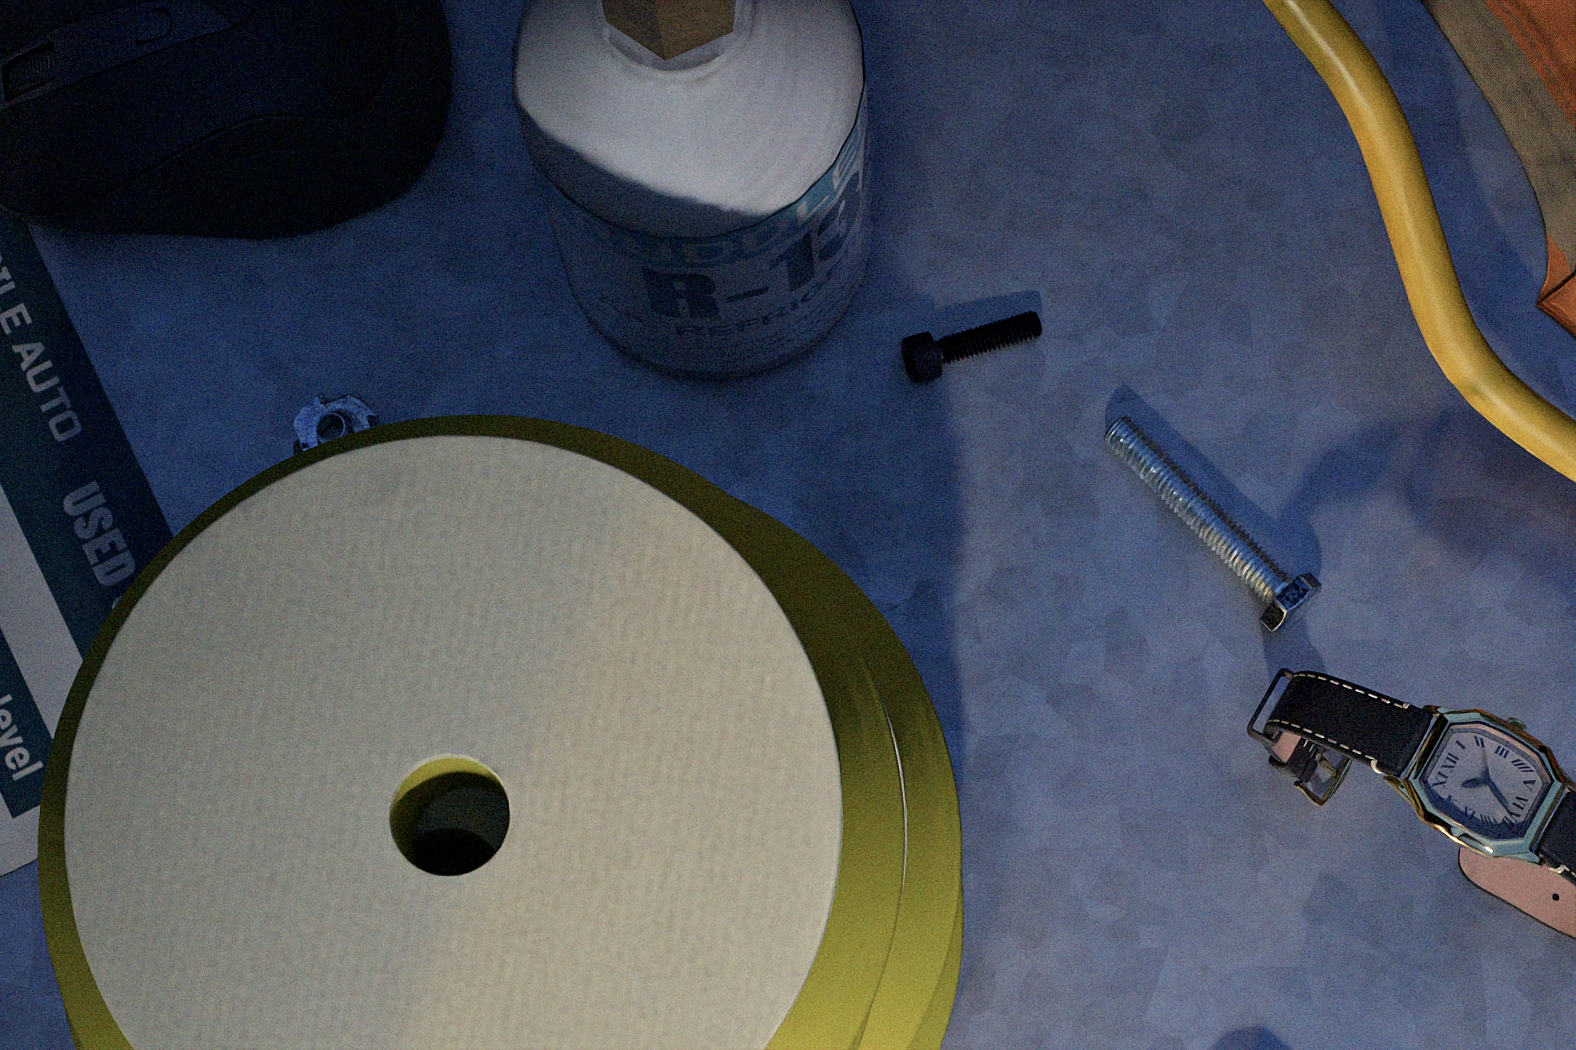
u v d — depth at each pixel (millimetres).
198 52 764
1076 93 801
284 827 629
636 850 628
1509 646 786
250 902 628
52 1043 783
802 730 630
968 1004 780
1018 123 801
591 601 633
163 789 630
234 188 781
